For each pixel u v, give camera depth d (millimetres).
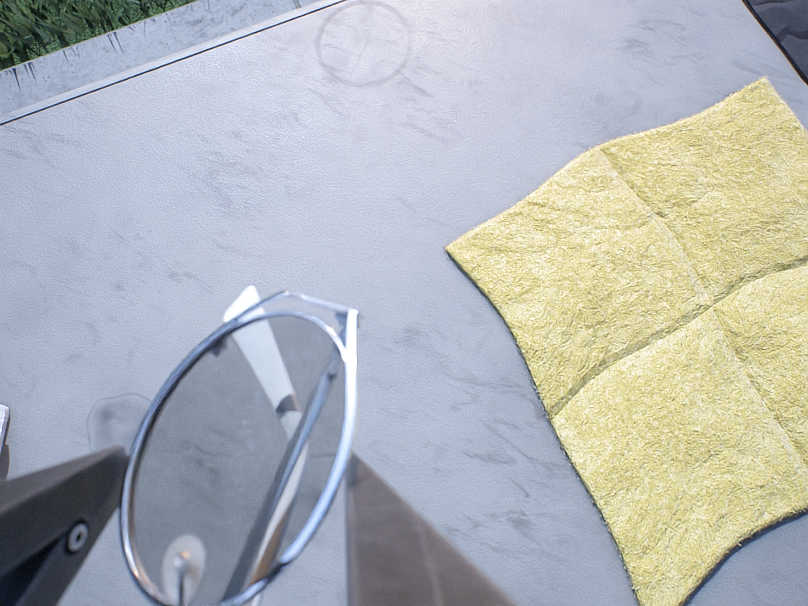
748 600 385
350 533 76
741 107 456
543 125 465
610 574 391
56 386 434
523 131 465
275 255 450
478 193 455
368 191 459
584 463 403
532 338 422
